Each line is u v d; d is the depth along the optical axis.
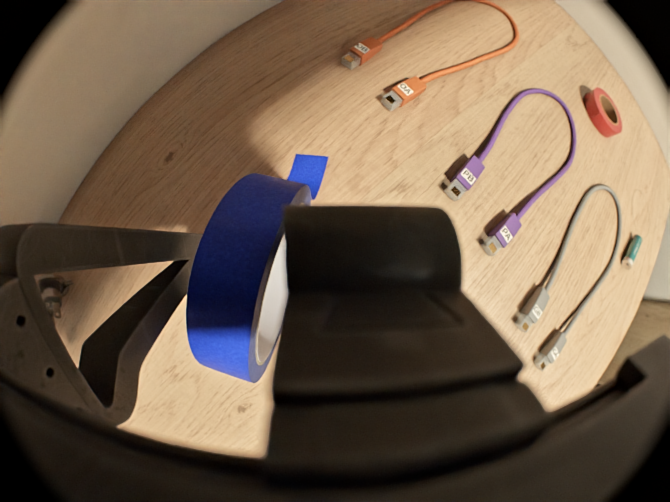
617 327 0.183
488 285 0.177
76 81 0.098
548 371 0.180
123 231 0.050
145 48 0.126
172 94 0.171
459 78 0.178
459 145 0.177
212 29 0.158
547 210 0.179
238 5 0.151
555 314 0.180
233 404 0.172
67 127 0.118
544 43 0.182
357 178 0.175
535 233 0.179
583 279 0.181
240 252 0.077
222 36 0.172
